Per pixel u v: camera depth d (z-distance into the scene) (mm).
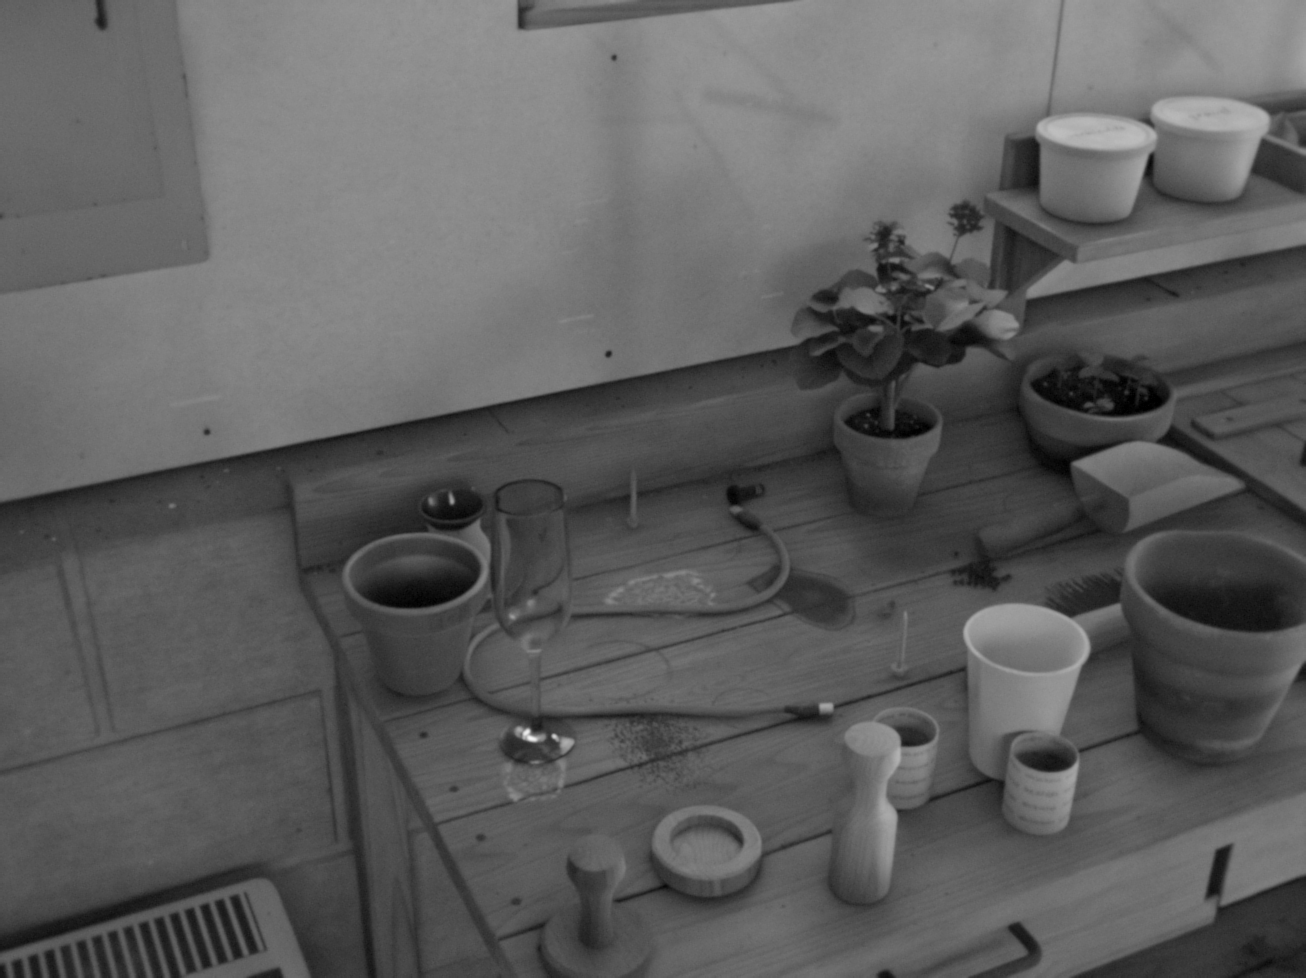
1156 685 1252
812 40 1619
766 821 1213
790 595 1466
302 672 1580
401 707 1324
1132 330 1803
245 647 1540
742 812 1221
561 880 1158
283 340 1526
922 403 1589
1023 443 1714
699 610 1436
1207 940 1993
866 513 1587
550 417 1641
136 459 1517
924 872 1168
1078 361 1726
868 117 1687
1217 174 1591
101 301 1437
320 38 1414
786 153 1665
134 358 1473
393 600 1365
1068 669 1190
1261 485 1617
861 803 1108
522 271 1599
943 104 1719
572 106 1542
